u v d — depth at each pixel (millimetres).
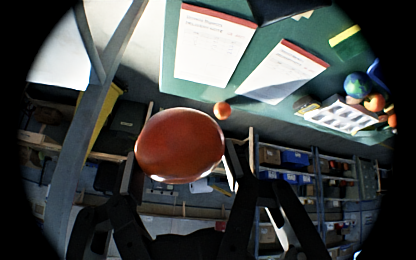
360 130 602
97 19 1013
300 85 445
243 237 74
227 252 70
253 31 313
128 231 78
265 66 397
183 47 367
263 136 2711
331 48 321
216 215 2516
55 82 324
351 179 2952
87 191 2137
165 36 344
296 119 626
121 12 974
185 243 79
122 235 77
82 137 292
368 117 494
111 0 888
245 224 79
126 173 111
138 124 1934
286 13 263
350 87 358
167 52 386
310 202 2576
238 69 419
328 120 587
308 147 3000
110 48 368
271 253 2287
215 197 2603
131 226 80
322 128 671
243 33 320
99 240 96
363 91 340
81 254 73
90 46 249
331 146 2846
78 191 2102
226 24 306
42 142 1500
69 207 267
